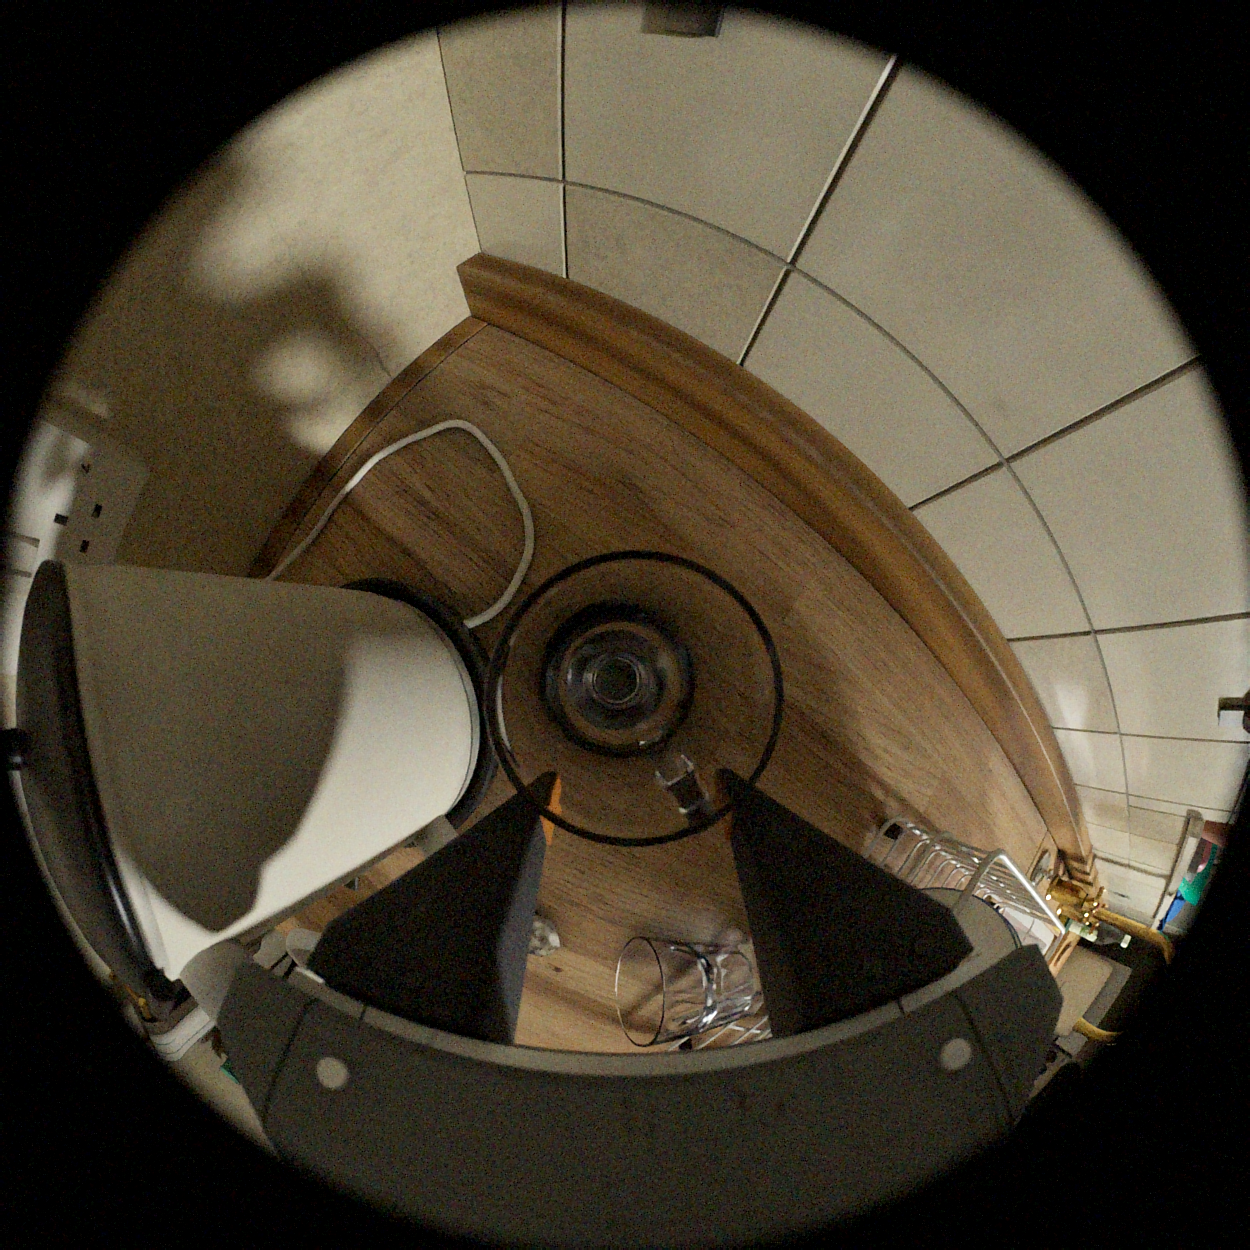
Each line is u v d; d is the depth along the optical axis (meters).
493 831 0.084
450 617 0.206
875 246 0.078
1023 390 0.081
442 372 0.242
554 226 0.150
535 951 0.207
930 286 0.078
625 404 0.251
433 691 0.159
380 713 0.116
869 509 0.199
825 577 0.253
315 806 0.074
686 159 0.079
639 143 0.076
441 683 0.169
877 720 0.248
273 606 0.086
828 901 0.056
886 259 0.081
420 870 0.066
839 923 0.050
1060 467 0.089
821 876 0.064
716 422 0.228
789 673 0.244
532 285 0.191
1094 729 0.152
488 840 0.080
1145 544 0.059
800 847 0.074
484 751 0.206
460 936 0.051
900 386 0.136
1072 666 0.152
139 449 0.069
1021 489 0.120
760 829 0.083
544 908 0.217
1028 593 0.159
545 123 0.069
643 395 0.248
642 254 0.151
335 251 0.103
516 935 0.061
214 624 0.058
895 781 0.246
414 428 0.236
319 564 0.222
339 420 0.219
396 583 0.205
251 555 0.210
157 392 0.062
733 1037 0.214
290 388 0.156
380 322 0.182
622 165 0.092
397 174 0.082
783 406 0.196
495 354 0.246
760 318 0.157
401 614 0.172
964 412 0.119
